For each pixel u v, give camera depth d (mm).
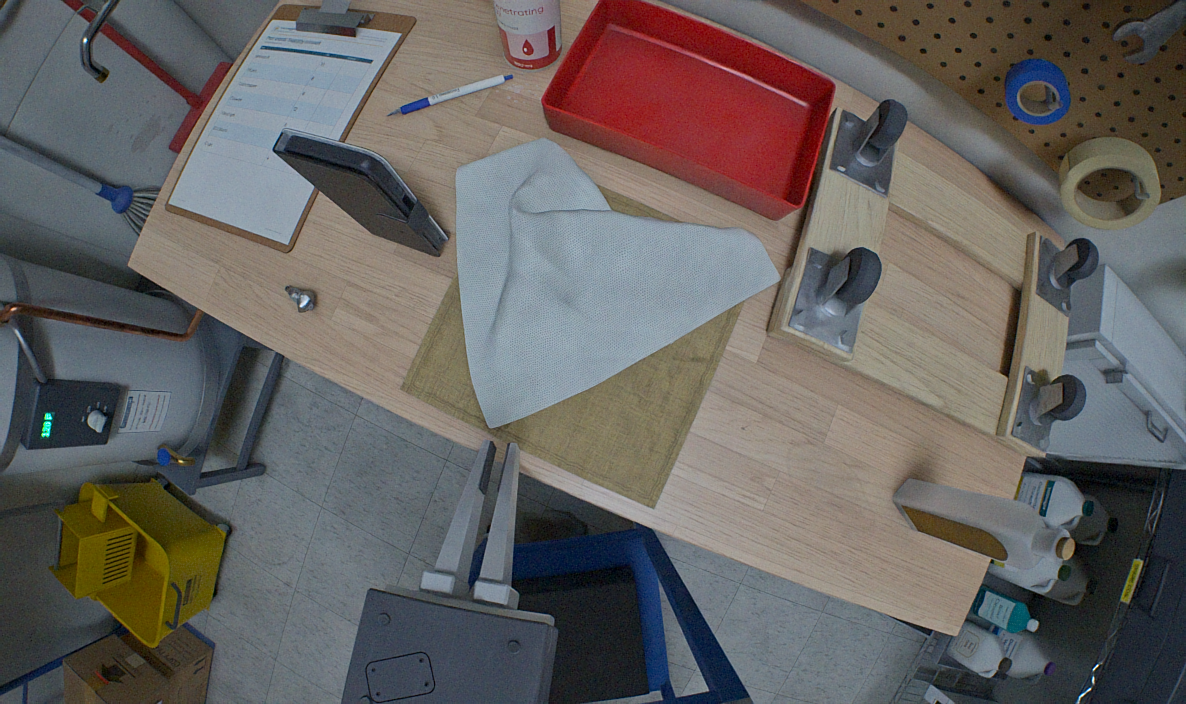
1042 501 981
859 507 423
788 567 420
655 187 437
